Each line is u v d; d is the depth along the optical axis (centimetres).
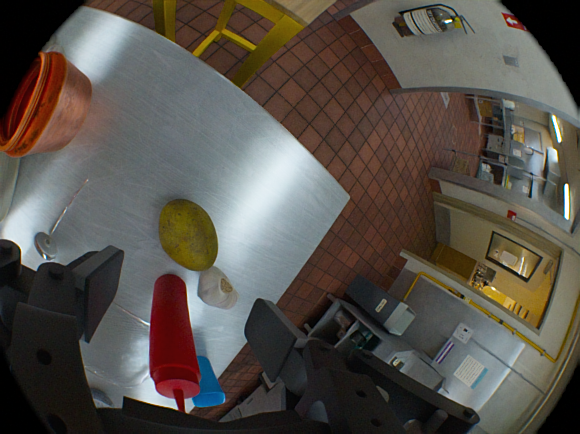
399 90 130.5
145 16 38.0
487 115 215.4
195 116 20.7
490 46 29.4
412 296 199.7
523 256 141.9
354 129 137.7
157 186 21.7
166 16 17.4
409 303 198.5
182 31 58.1
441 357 133.2
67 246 16.0
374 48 102.1
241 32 74.2
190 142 21.8
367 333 172.0
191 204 21.1
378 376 5.2
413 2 40.2
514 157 246.0
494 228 161.4
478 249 209.4
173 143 20.8
